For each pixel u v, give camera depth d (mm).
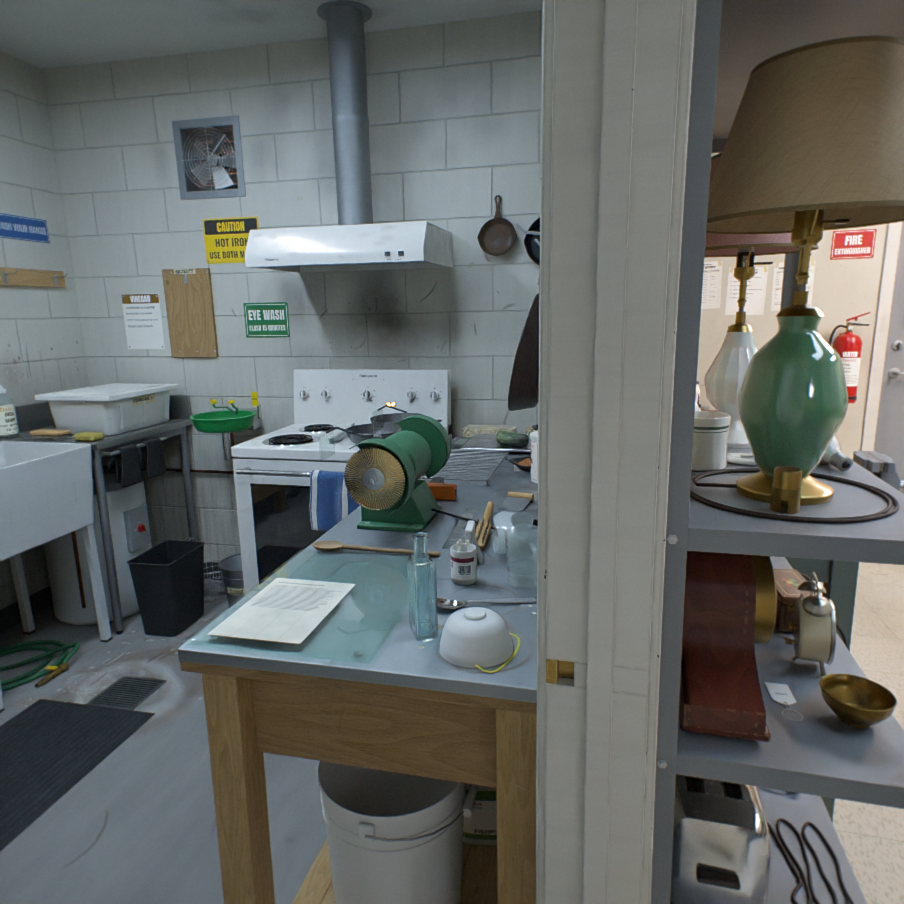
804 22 902
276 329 3245
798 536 799
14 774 2135
